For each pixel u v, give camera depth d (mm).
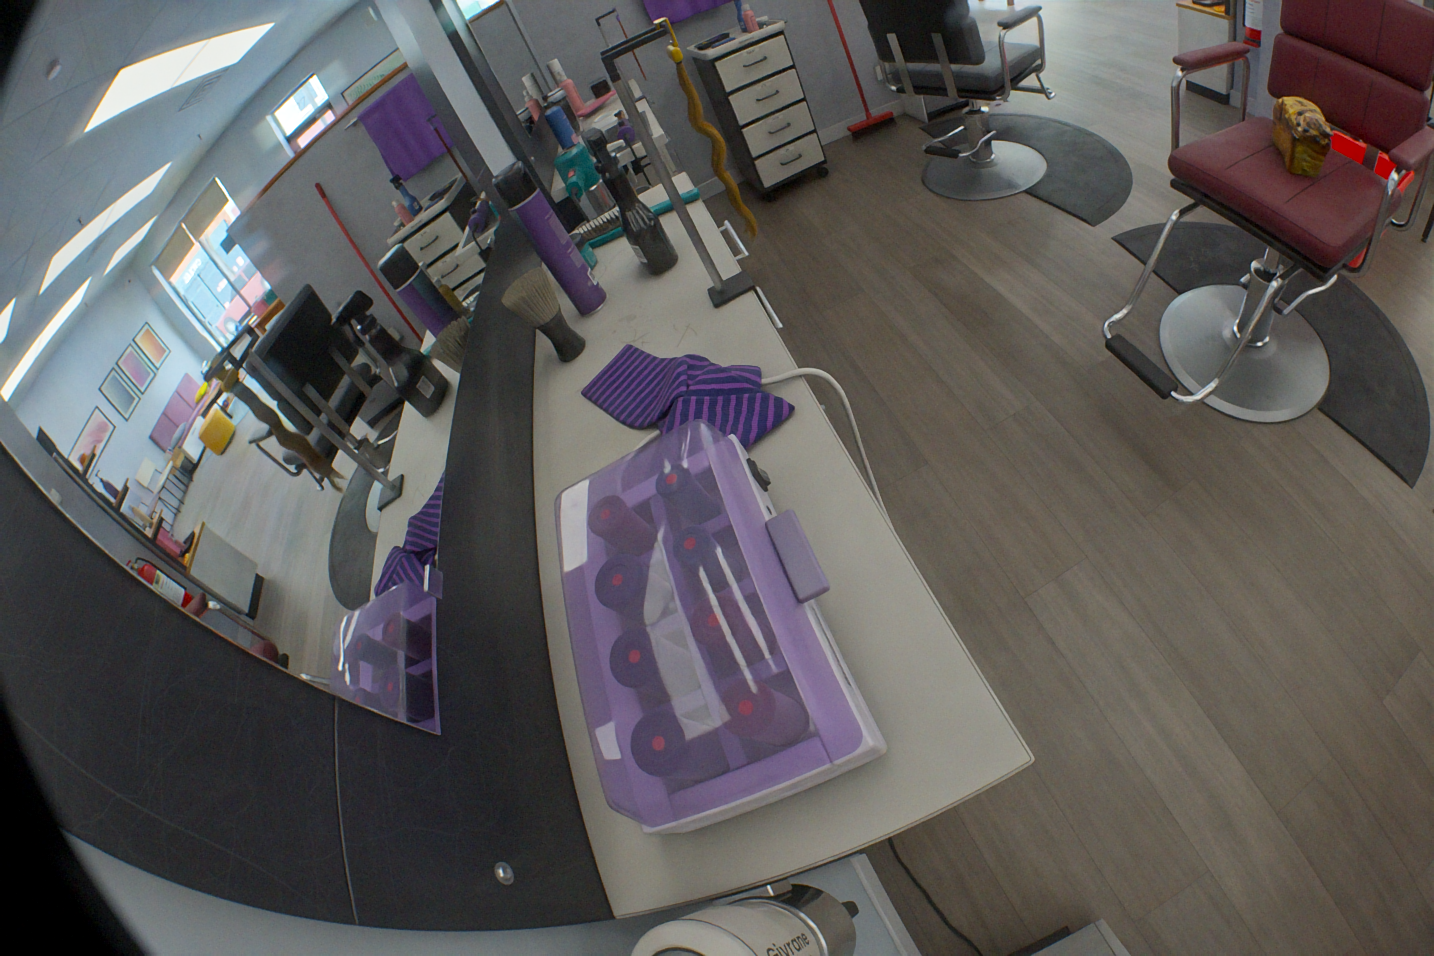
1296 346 1328
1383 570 890
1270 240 953
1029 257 1915
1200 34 2254
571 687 394
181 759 66
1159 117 2424
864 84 2843
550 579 474
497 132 1049
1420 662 713
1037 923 695
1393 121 767
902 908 780
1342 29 772
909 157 2632
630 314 730
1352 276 838
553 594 461
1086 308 1688
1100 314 1657
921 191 2382
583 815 316
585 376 666
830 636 364
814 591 340
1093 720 951
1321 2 783
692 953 181
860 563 417
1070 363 1565
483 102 1008
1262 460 1192
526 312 622
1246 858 638
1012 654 1096
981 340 1713
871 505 448
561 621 440
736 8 2158
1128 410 1410
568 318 776
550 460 582
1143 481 1268
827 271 2149
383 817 161
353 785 157
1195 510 1175
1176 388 1086
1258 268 1214
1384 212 685
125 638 66
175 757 63
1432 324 1223
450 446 434
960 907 758
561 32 2017
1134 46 3210
